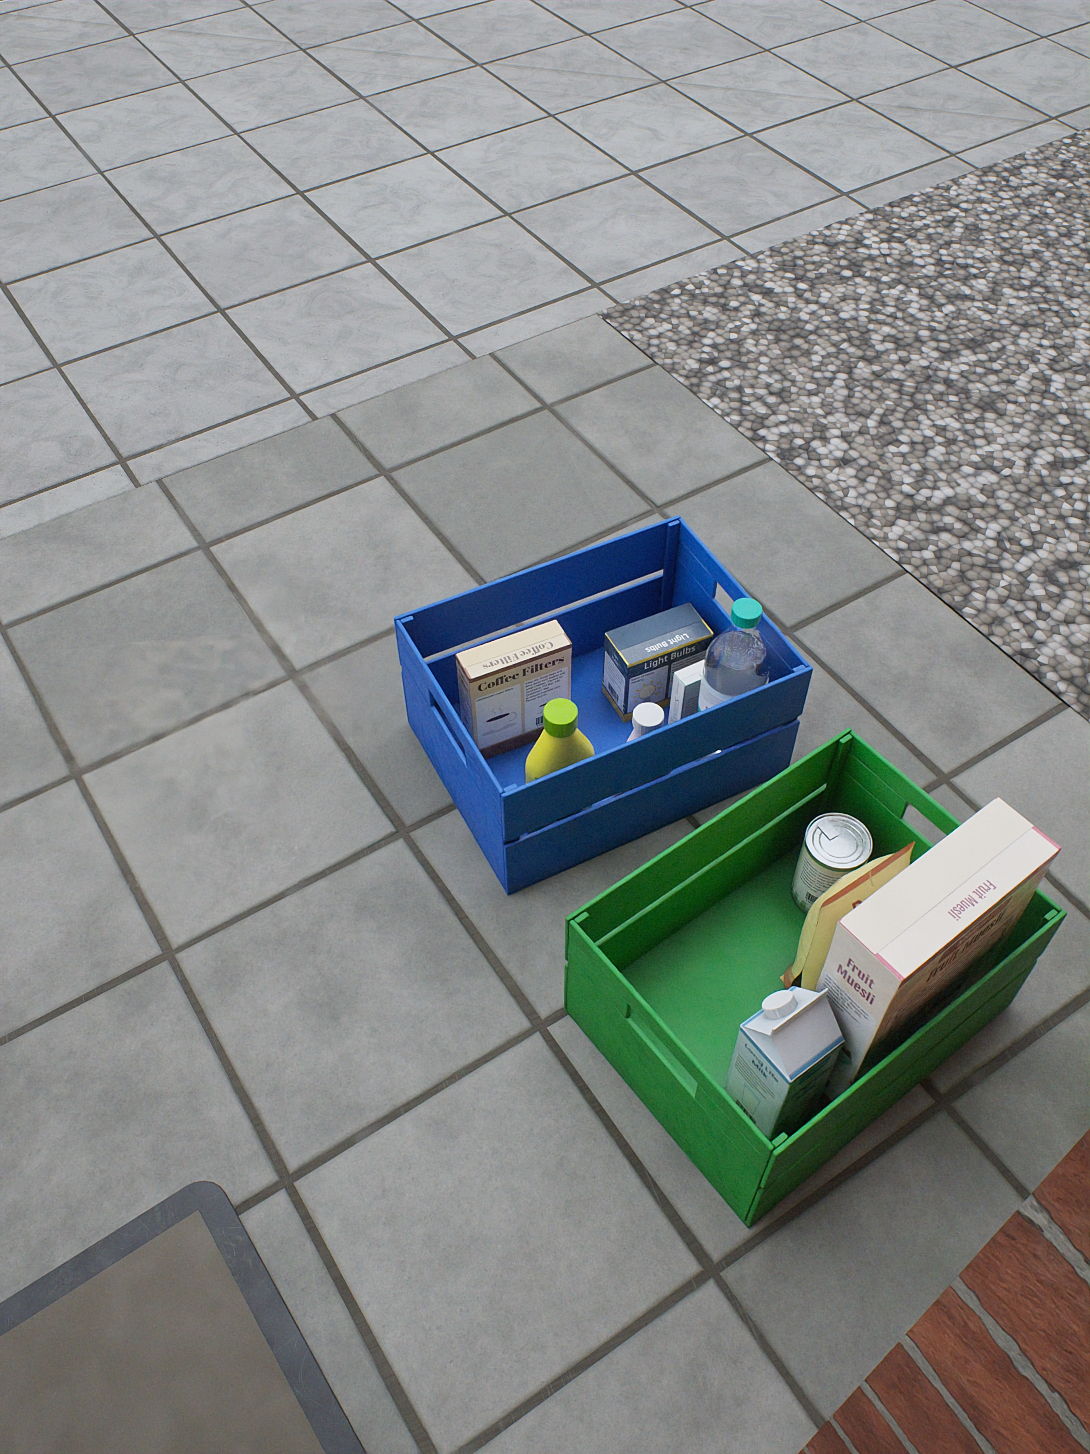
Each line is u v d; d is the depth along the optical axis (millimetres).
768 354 2163
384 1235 1225
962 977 1219
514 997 1391
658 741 1385
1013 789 1570
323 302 2268
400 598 1786
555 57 2925
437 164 2596
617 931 1325
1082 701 1662
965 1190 1252
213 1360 1149
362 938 1436
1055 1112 1305
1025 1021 1370
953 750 1612
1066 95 2803
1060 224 2442
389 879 1486
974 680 1688
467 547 1853
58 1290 1188
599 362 2150
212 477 1958
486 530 1876
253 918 1452
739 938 1429
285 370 2136
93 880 1487
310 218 2457
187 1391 1132
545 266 2346
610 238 2411
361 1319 1178
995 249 2383
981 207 2483
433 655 1717
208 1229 1224
